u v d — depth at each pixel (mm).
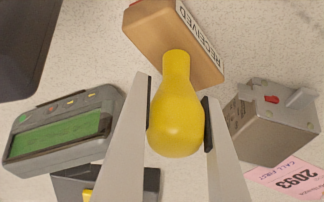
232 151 173
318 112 274
